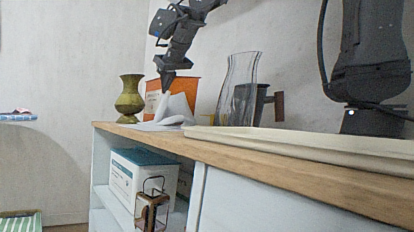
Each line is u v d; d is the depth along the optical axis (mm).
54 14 1126
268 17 580
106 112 1293
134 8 1206
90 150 1320
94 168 896
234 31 682
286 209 184
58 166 1297
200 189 284
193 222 297
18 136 1212
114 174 810
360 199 135
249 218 217
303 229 172
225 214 245
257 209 209
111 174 845
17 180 1261
